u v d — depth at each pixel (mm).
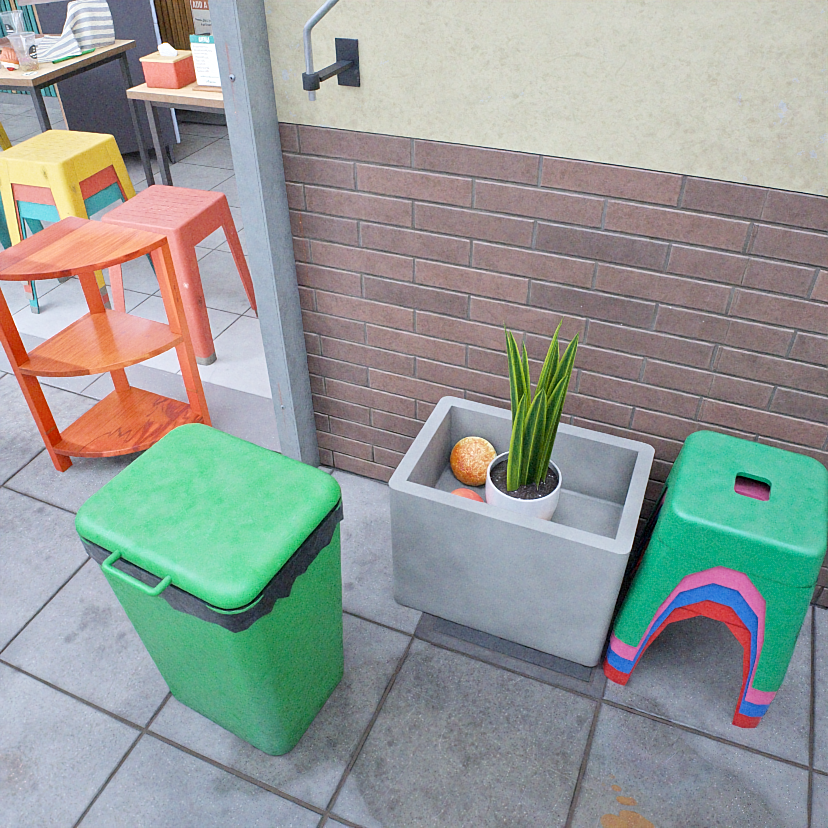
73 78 3316
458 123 1251
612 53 1089
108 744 1352
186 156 3838
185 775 1307
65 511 1827
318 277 1577
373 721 1393
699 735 1354
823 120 1030
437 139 1283
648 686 1437
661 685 1438
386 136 1319
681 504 1187
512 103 1194
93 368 1708
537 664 1481
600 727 1371
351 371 1706
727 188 1141
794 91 1023
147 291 2700
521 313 1432
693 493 1207
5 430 2080
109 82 3396
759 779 1285
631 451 1453
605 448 1474
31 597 1618
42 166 2202
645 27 1050
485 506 1333
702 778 1290
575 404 1512
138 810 1256
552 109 1175
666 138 1133
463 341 1528
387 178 1368
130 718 1394
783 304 1216
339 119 1333
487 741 1355
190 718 1394
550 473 1457
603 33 1077
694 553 1191
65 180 2215
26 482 1910
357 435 1831
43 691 1437
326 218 1476
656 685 1438
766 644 1221
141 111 3536
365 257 1497
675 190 1175
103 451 1867
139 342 1791
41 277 1544
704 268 1234
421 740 1358
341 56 1253
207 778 1303
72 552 1721
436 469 1577
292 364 1675
